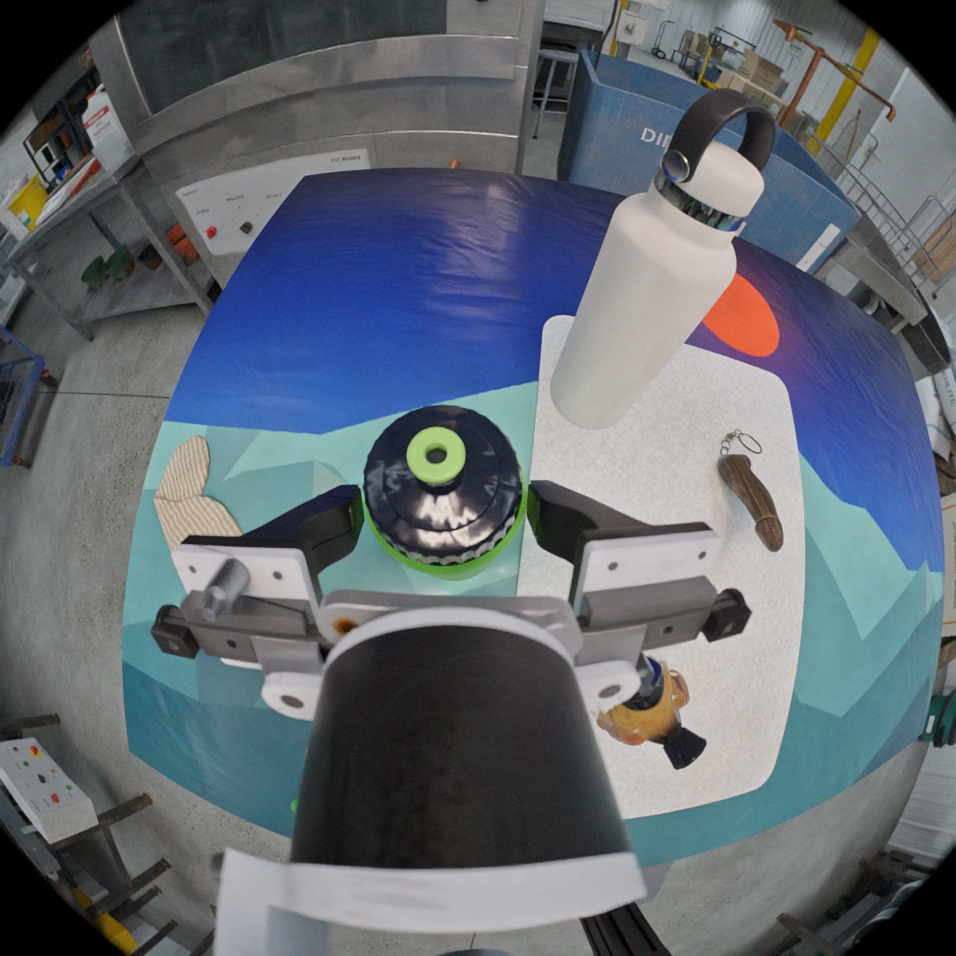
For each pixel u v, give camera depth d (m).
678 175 0.109
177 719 0.239
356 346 0.350
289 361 0.343
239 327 0.354
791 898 0.537
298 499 0.307
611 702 0.080
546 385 0.342
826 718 0.260
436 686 0.050
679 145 0.099
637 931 0.189
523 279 0.382
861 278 0.526
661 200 0.132
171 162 0.448
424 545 0.139
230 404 0.329
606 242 0.175
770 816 0.226
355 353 0.347
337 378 0.339
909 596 0.301
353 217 0.407
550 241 0.403
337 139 0.510
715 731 0.261
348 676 0.056
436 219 0.407
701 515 0.316
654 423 0.337
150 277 1.043
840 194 0.418
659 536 0.098
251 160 0.521
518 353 0.354
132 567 0.276
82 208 0.445
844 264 0.523
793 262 0.603
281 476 0.312
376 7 0.435
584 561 0.097
